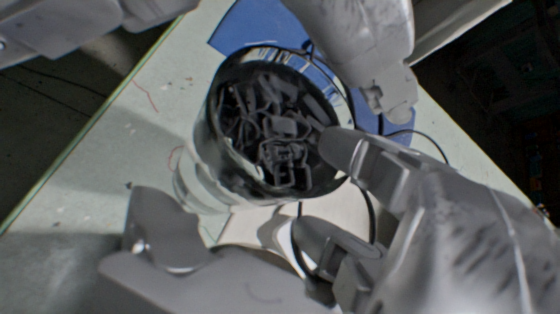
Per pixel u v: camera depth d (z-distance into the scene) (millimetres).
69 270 192
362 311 133
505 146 3073
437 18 588
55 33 80
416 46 571
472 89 2582
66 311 187
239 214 274
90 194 208
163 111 252
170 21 1039
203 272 62
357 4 86
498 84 2964
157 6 86
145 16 87
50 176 197
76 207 201
